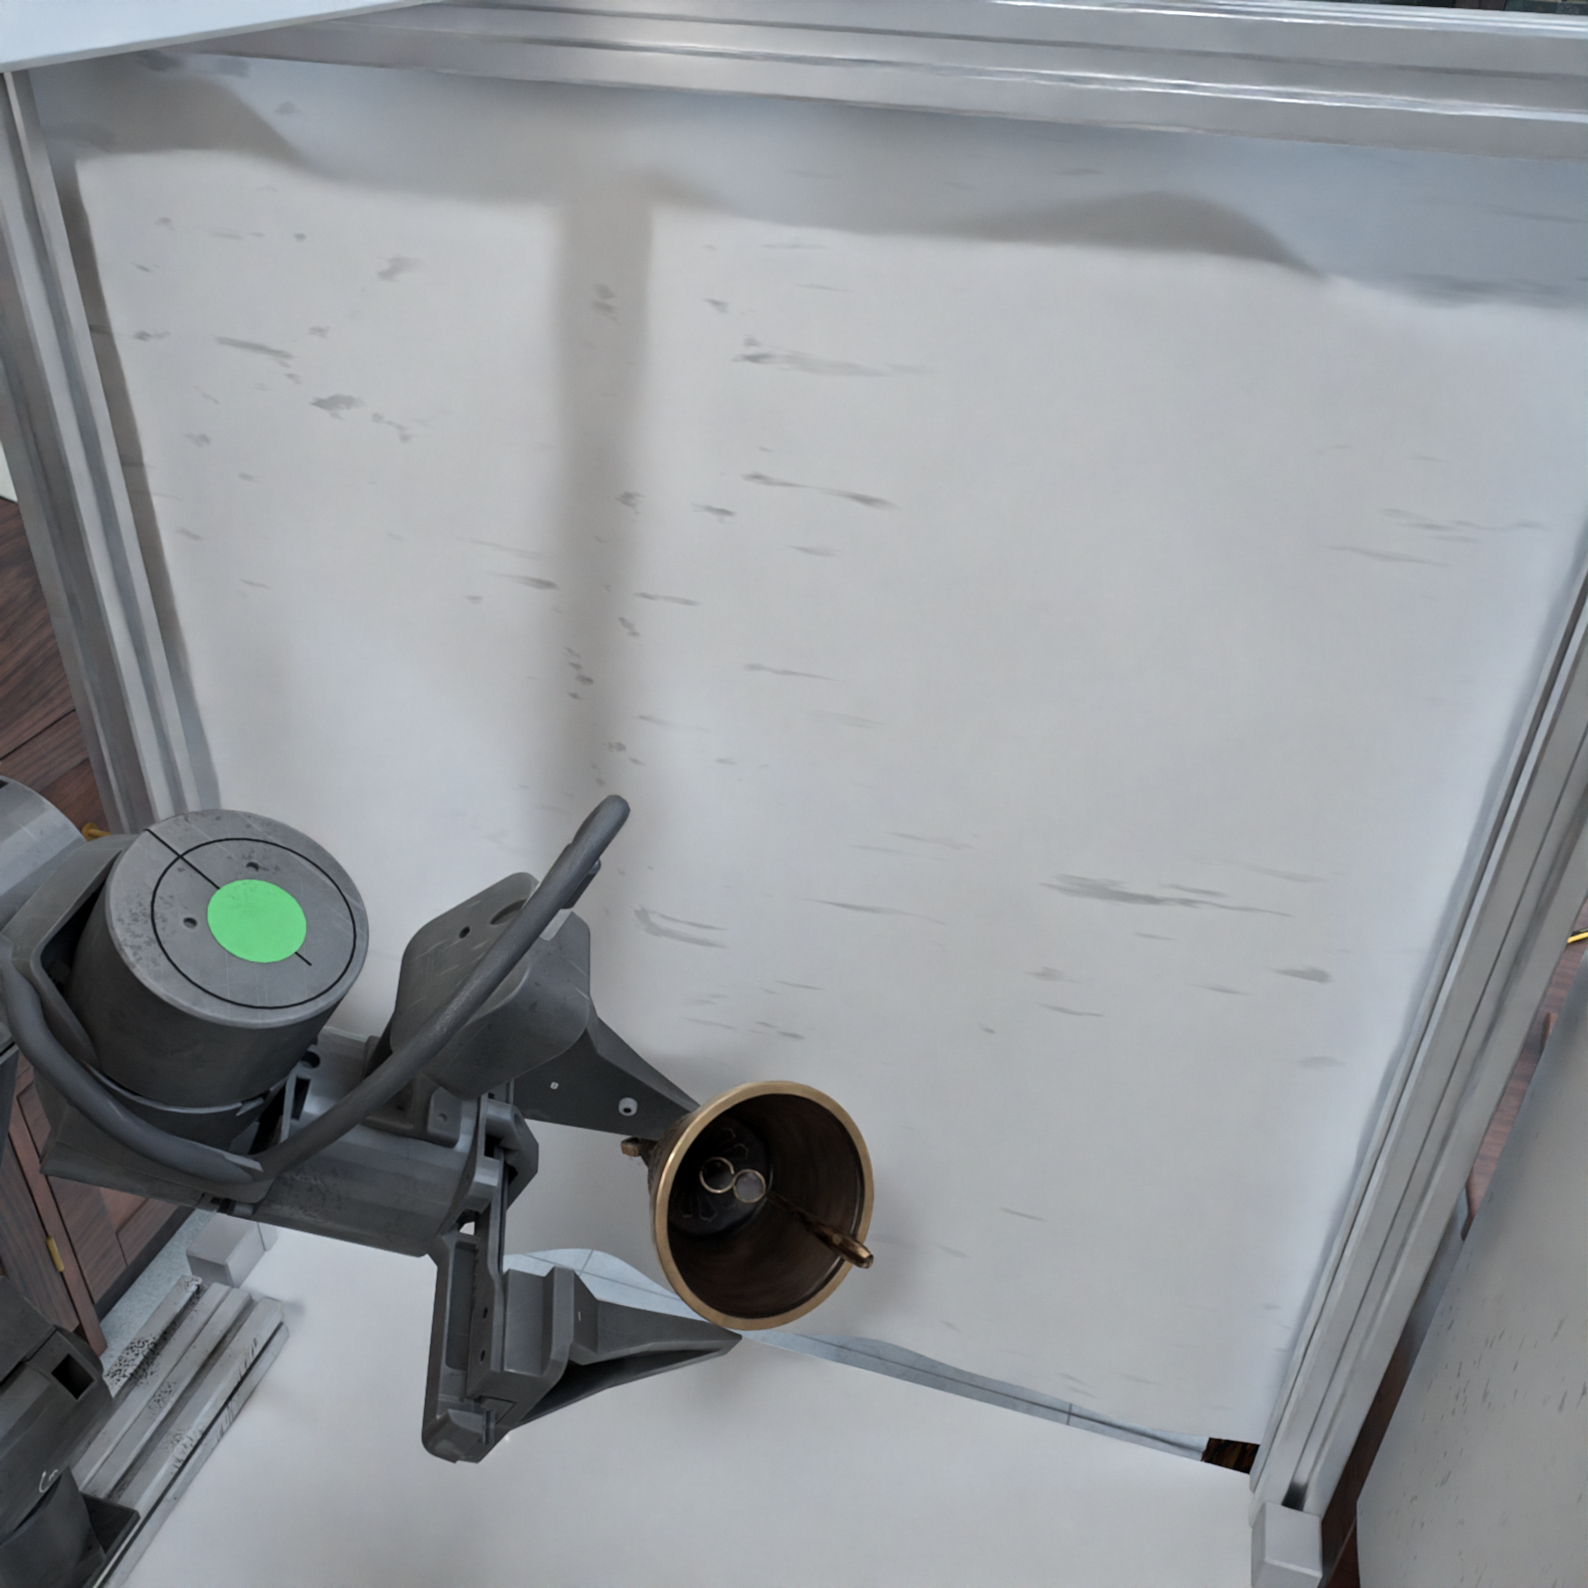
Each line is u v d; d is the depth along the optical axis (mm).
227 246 529
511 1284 386
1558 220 417
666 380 512
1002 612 525
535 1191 793
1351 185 424
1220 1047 602
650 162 474
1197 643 510
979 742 558
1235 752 530
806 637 557
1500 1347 530
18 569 1304
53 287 537
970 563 520
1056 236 451
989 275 464
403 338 540
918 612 537
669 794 609
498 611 597
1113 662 520
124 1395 709
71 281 541
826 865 612
